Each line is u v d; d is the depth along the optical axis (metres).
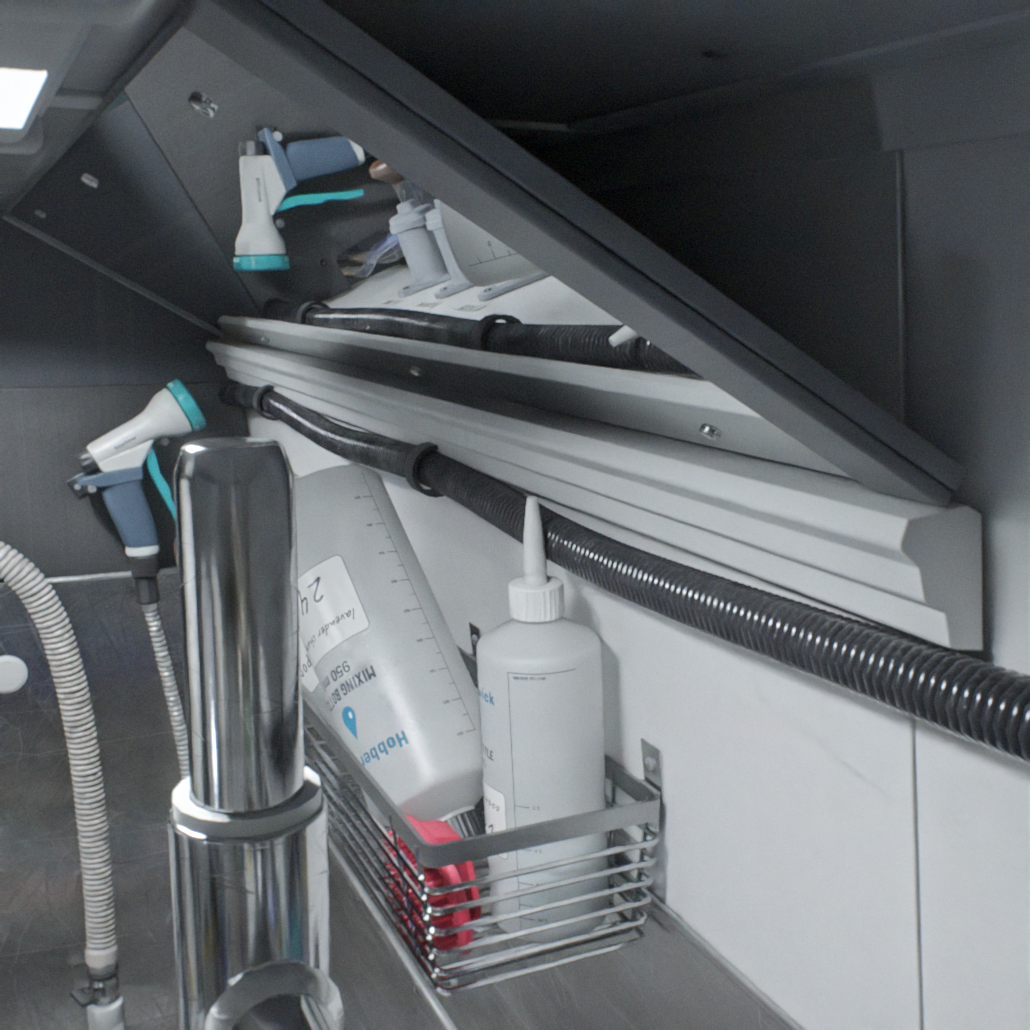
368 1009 1.168
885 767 0.440
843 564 0.395
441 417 0.694
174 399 1.268
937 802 0.417
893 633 0.396
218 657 0.204
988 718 0.343
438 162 0.276
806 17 0.303
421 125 0.270
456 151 0.274
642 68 0.376
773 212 0.434
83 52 0.356
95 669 1.331
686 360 0.342
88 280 1.304
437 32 0.322
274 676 0.207
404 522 0.914
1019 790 0.380
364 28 0.318
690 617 0.487
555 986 0.759
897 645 0.385
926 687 0.365
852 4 0.288
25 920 1.350
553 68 0.376
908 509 0.366
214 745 0.207
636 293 0.302
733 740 0.534
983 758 0.392
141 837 1.390
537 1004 0.787
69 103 0.441
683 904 0.612
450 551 0.831
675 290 0.306
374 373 0.862
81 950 1.384
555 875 0.609
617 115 0.472
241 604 0.202
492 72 0.384
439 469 0.733
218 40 0.270
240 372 1.277
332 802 0.730
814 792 0.485
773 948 0.539
